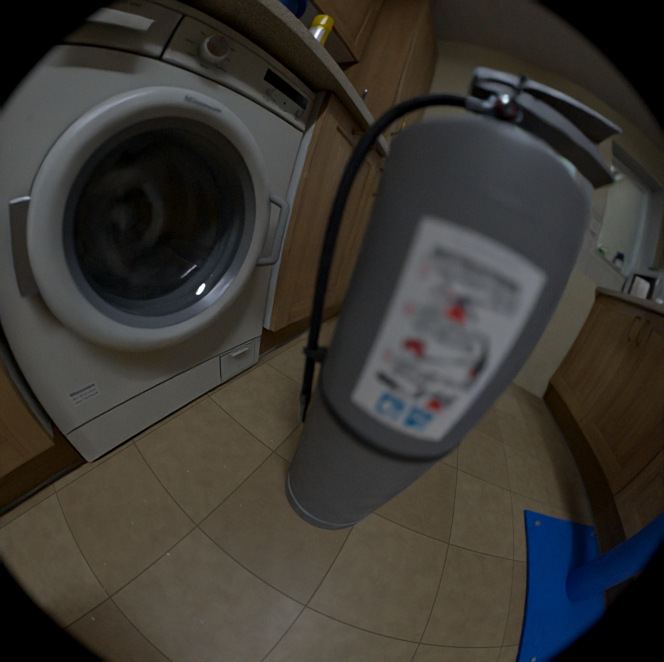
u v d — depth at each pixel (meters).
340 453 0.208
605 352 0.528
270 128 0.311
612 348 0.479
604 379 0.491
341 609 0.177
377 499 0.228
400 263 0.130
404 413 0.153
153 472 0.308
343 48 0.419
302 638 0.117
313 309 0.258
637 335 0.299
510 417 0.788
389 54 0.432
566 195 0.059
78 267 0.152
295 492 0.327
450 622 0.124
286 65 0.228
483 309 0.106
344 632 0.133
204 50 0.099
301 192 0.461
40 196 0.062
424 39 0.355
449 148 0.085
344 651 0.096
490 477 0.480
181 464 0.353
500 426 0.717
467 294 0.107
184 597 0.129
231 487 0.354
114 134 0.101
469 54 0.434
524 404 0.926
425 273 0.119
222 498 0.326
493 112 0.089
